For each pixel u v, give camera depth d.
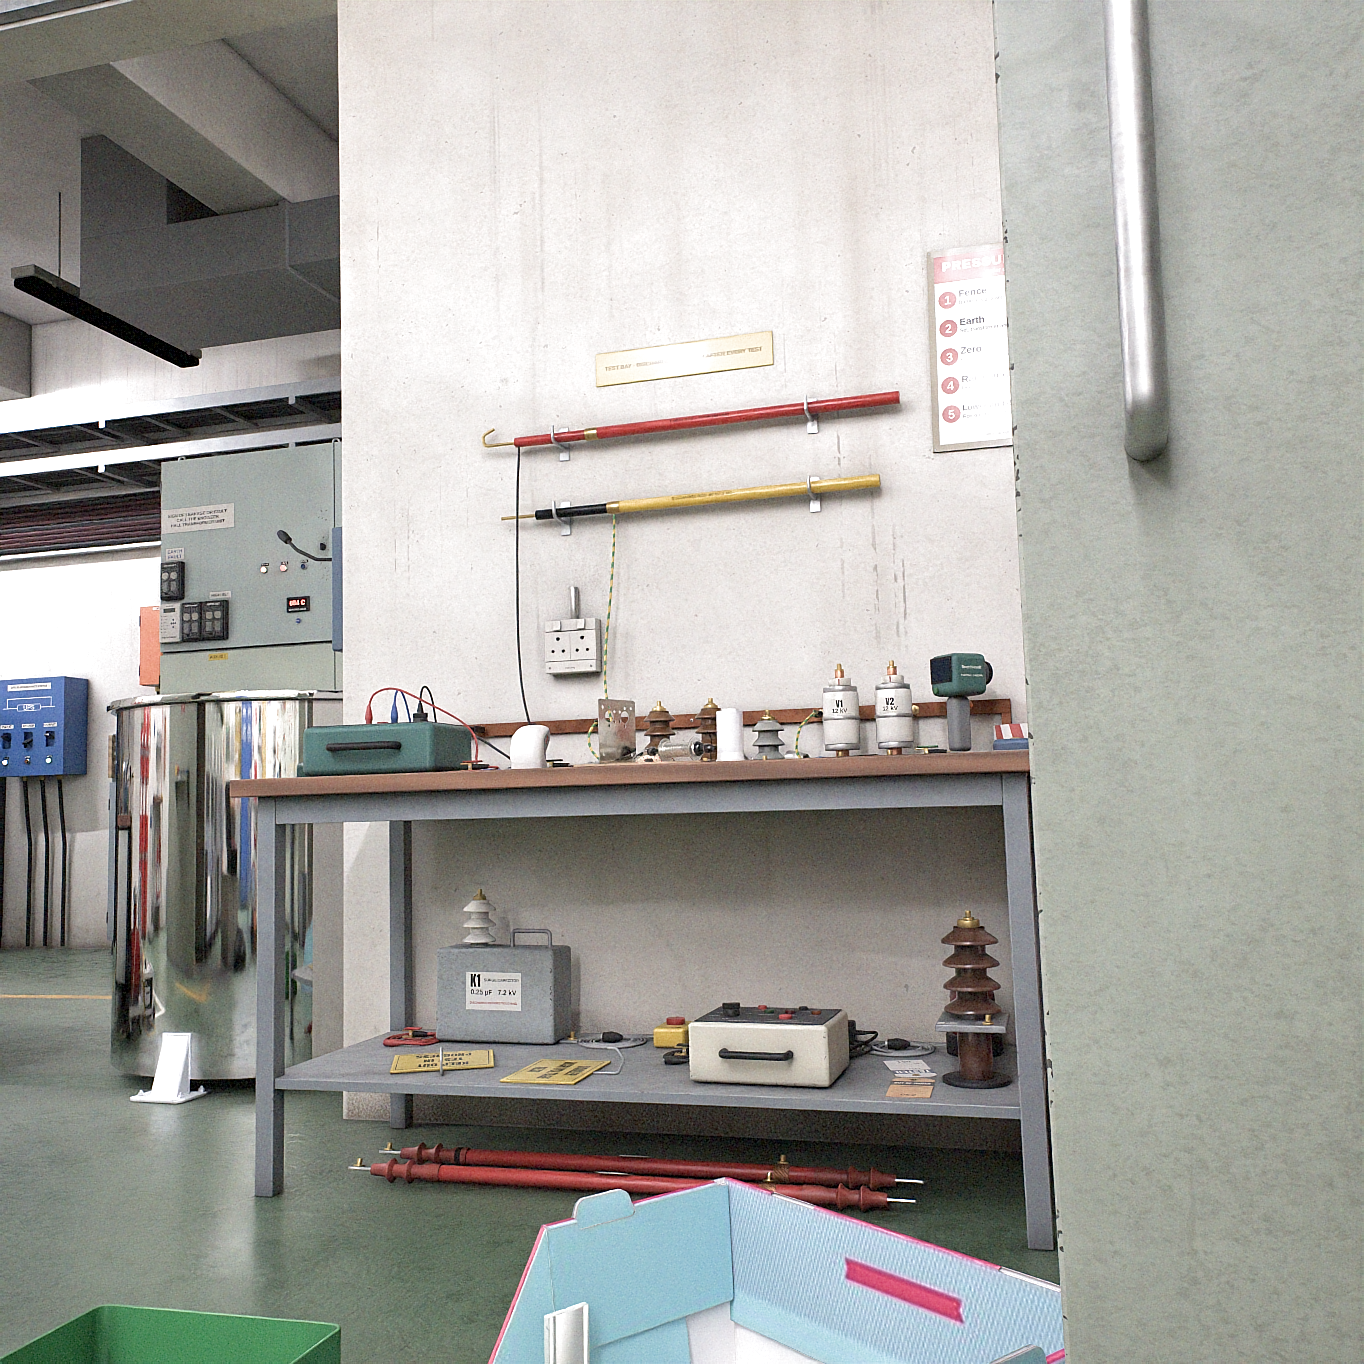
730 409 2.971
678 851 2.920
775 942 2.839
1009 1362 1.062
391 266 3.262
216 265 5.534
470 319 3.185
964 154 2.863
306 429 6.824
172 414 7.206
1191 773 0.699
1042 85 0.755
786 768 2.234
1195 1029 0.688
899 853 2.777
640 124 3.095
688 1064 2.528
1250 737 0.691
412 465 3.198
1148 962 0.698
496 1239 2.206
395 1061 2.606
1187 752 0.700
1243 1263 0.672
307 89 5.443
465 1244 2.186
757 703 2.895
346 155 3.326
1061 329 0.740
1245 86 0.719
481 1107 3.006
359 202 3.304
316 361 7.345
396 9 3.318
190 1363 1.477
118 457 7.156
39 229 6.671
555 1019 2.780
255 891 3.438
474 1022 2.820
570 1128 2.939
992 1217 2.252
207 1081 3.602
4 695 7.540
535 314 3.134
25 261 7.044
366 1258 2.134
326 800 2.531
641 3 3.120
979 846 2.730
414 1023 3.072
